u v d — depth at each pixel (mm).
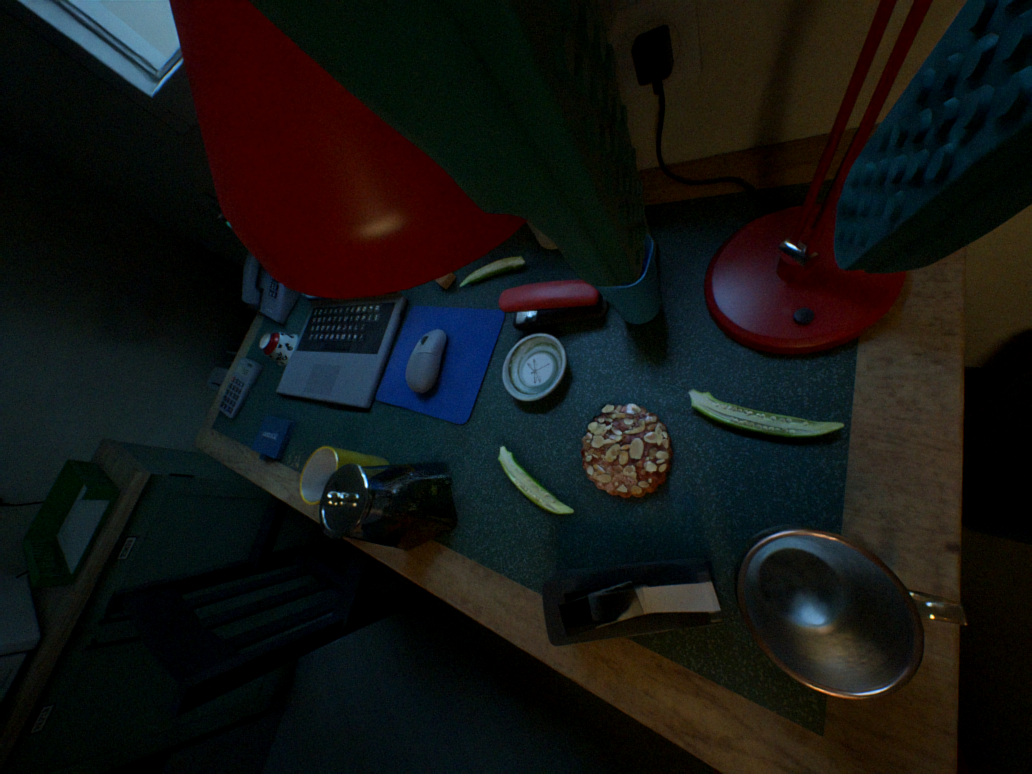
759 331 363
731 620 314
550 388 452
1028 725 653
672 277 448
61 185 1111
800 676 213
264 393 854
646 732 905
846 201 56
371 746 1243
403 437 582
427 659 1250
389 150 100
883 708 259
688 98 425
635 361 435
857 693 201
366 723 1281
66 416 1174
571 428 446
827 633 281
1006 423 641
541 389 474
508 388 484
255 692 1348
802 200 403
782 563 310
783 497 325
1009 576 717
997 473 649
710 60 384
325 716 1372
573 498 416
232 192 113
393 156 101
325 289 125
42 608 997
